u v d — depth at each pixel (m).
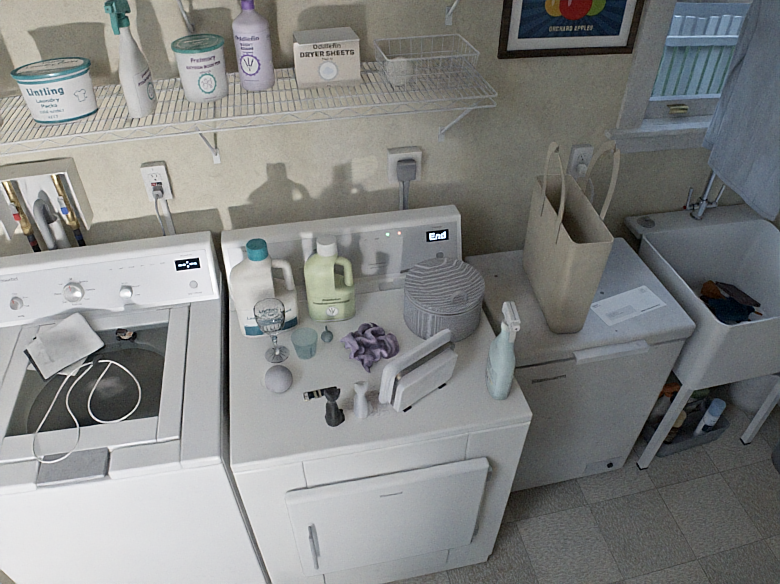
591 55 1.729
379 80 1.651
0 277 1.579
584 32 1.667
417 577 1.981
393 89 1.450
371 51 1.591
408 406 1.416
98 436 1.346
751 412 2.504
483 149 1.873
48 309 1.638
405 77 1.402
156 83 1.495
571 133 1.899
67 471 1.272
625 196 2.126
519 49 1.664
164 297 1.694
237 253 1.682
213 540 1.555
